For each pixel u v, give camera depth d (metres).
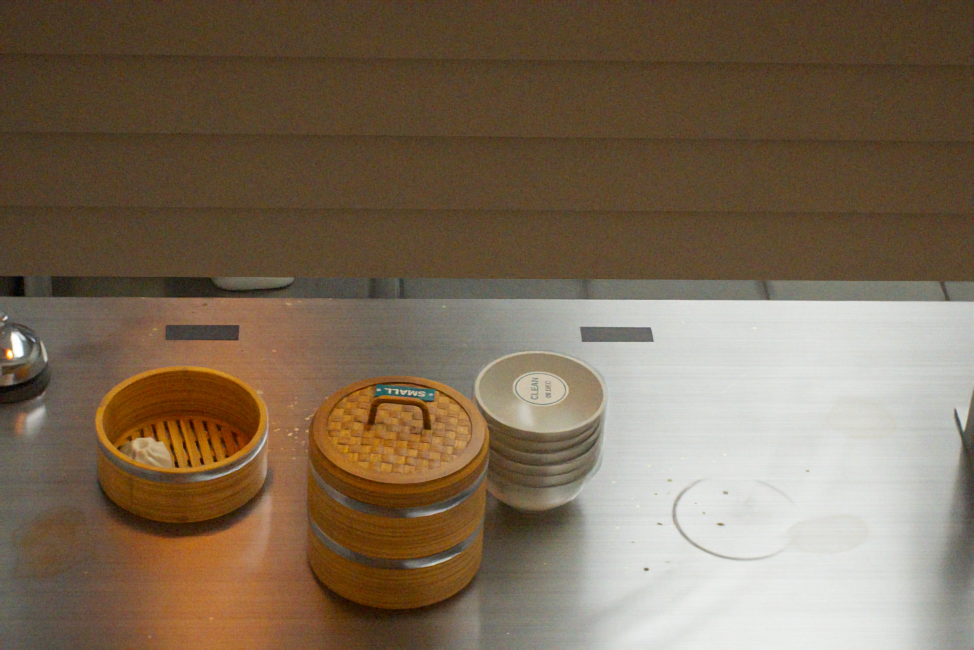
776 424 2.296
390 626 2.053
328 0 1.572
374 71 1.616
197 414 2.244
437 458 2.009
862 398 2.334
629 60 1.612
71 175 1.660
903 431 2.297
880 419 2.310
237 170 1.666
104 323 2.370
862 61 1.623
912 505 2.212
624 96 1.639
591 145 1.671
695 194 1.700
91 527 2.134
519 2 1.581
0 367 2.246
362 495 1.992
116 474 2.126
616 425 2.283
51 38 1.577
